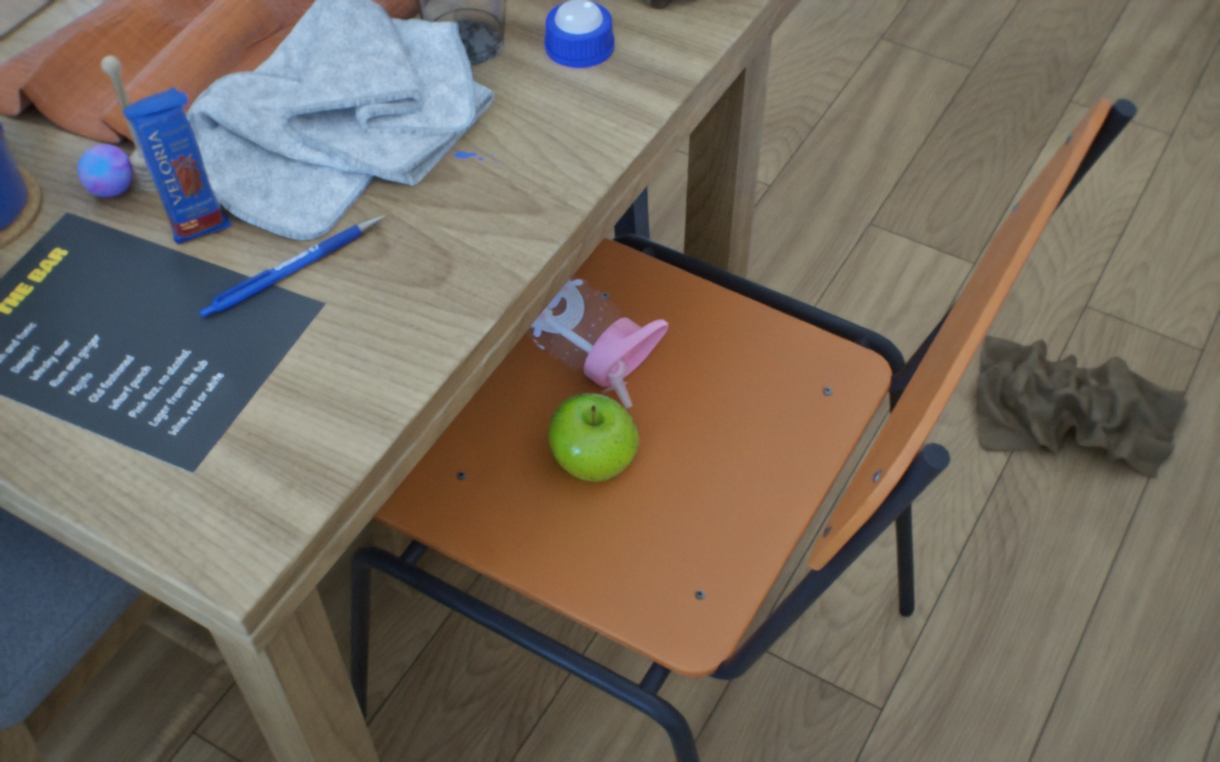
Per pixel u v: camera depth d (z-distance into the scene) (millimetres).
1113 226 1957
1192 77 2161
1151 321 1844
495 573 1099
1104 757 1461
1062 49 2209
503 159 966
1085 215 1972
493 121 992
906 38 2233
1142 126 2090
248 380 843
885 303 1872
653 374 1225
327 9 991
